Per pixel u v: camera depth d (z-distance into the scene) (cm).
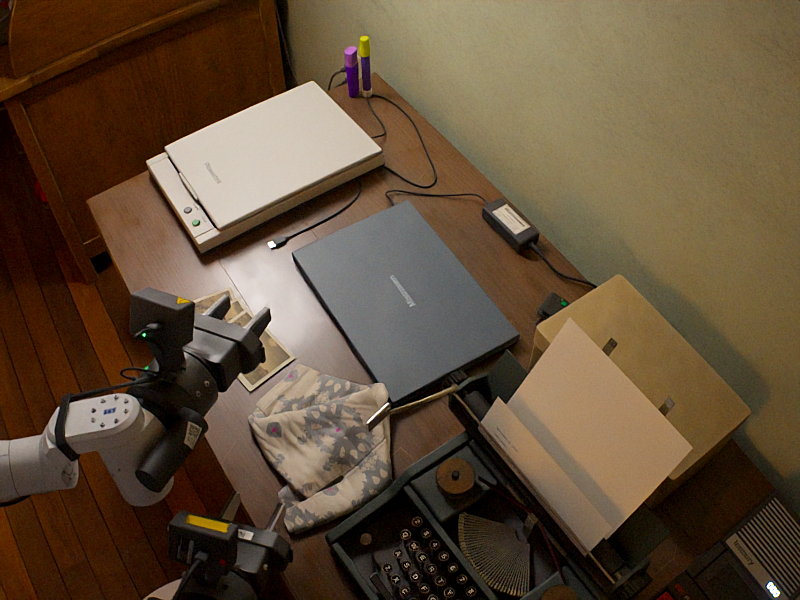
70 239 207.3
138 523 179.1
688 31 86.1
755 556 90.1
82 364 206.9
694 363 101.2
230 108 209.8
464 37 132.3
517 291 125.0
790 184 82.7
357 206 137.0
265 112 145.6
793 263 87.8
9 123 272.9
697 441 94.3
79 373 205.1
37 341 211.9
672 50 90.3
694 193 99.5
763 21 74.8
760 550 90.4
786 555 89.6
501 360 99.6
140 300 79.4
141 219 137.2
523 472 92.6
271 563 87.3
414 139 147.0
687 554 97.5
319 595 96.9
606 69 103.7
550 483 89.6
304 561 99.7
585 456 90.0
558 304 121.8
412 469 98.2
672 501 102.4
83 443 75.5
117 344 210.6
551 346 92.8
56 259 230.2
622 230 118.6
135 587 169.6
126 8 168.0
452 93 145.8
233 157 138.4
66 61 166.9
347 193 139.0
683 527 99.9
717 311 105.9
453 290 122.7
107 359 207.7
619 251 121.9
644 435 84.2
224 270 129.4
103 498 183.0
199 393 84.7
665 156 101.5
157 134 201.6
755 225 91.4
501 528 95.7
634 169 109.0
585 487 90.1
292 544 101.2
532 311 122.6
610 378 87.1
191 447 80.3
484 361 117.4
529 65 119.6
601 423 88.2
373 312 120.7
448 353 115.9
